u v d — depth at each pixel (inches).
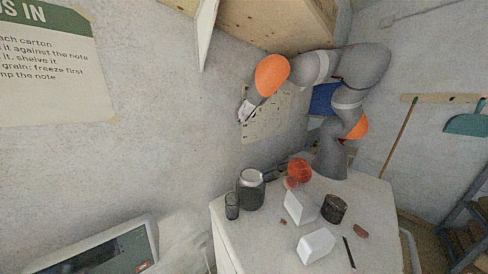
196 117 17.39
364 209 19.07
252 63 21.56
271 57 13.90
